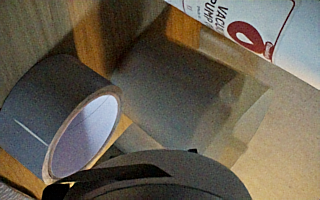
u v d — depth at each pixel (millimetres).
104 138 424
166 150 182
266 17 357
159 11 495
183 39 590
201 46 651
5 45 328
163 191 127
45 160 352
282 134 672
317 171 680
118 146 1159
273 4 352
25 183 454
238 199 161
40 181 477
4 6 307
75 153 422
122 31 453
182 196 126
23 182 450
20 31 333
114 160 180
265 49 374
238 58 617
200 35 635
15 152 368
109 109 416
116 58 471
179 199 124
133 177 137
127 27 456
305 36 347
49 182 376
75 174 173
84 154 421
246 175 830
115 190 132
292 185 753
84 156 420
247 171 818
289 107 619
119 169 151
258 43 374
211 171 171
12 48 335
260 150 741
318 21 341
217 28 397
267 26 359
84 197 135
